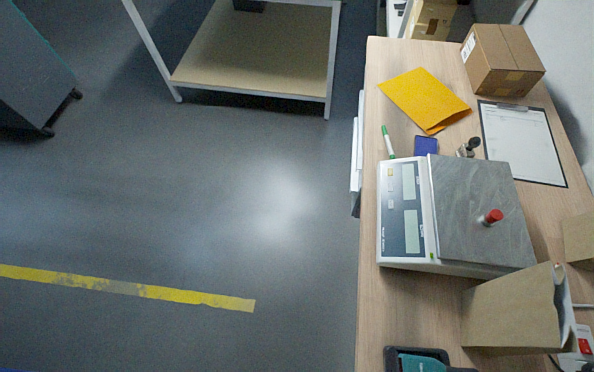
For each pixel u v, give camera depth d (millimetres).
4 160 1897
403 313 651
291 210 1717
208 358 1331
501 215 612
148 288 1488
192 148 1952
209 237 1630
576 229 716
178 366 1315
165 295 1470
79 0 2903
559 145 898
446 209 662
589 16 1045
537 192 812
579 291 677
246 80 1966
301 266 1548
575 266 706
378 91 1020
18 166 1873
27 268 1538
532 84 959
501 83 965
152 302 1454
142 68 2372
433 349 579
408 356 544
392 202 732
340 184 1810
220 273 1528
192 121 2076
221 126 2053
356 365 611
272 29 2270
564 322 402
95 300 1458
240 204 1737
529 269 464
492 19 1723
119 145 1963
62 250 1589
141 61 2418
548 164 857
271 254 1581
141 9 2822
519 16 1398
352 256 1576
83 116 2098
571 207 789
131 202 1742
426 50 1140
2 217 1689
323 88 1927
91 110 2129
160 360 1326
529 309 440
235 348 1352
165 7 2841
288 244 1610
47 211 1710
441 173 713
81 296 1467
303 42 2185
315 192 1780
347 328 1396
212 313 1428
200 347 1353
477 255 608
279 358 1332
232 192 1779
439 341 623
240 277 1518
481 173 713
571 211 782
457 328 636
